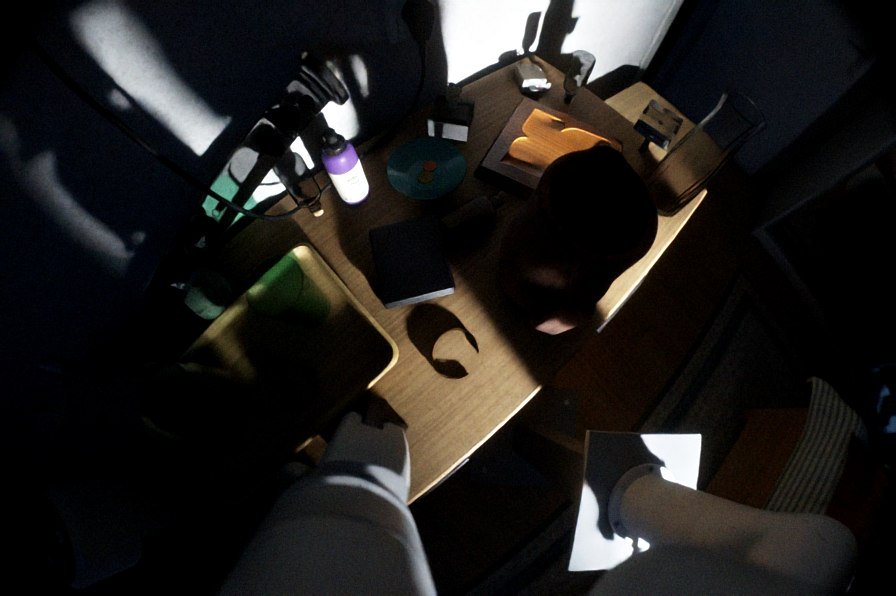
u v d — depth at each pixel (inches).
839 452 18.52
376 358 13.87
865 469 15.68
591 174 10.18
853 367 38.25
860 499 14.13
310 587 2.00
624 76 38.73
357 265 15.50
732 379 42.61
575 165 9.33
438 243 15.08
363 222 16.25
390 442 6.48
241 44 9.17
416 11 11.93
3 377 7.69
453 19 14.85
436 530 37.51
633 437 15.48
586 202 11.54
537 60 20.84
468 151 17.70
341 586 2.12
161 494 13.00
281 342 14.08
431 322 14.61
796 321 45.59
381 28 12.81
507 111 18.82
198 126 10.54
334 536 2.95
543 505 38.35
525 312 14.51
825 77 27.53
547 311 11.38
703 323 46.01
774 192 52.00
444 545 36.80
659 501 11.48
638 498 12.90
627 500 13.59
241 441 12.60
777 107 40.62
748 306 46.60
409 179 16.84
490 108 18.90
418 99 18.87
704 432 40.20
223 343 14.04
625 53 32.37
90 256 9.99
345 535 3.02
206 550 34.80
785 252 46.02
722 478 33.63
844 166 27.60
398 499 5.00
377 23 12.42
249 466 12.25
